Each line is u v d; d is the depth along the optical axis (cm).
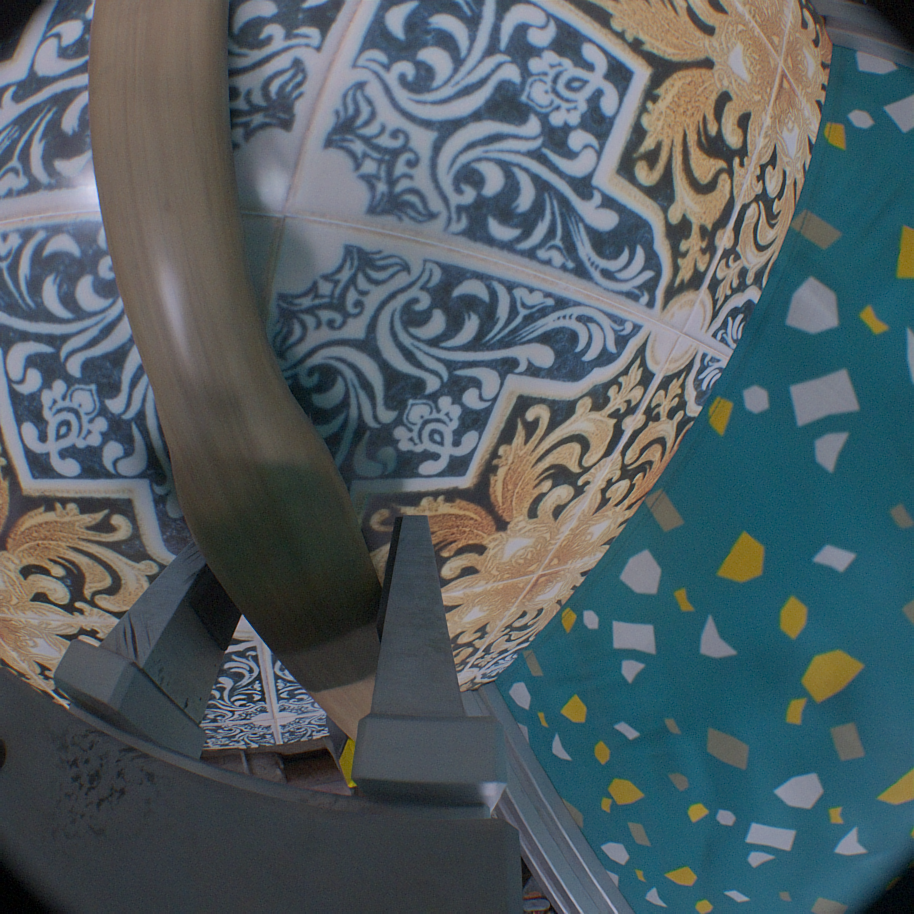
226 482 5.4
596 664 22.6
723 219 10.5
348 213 6.8
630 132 7.5
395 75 5.2
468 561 16.6
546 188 8.0
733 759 13.3
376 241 7.4
